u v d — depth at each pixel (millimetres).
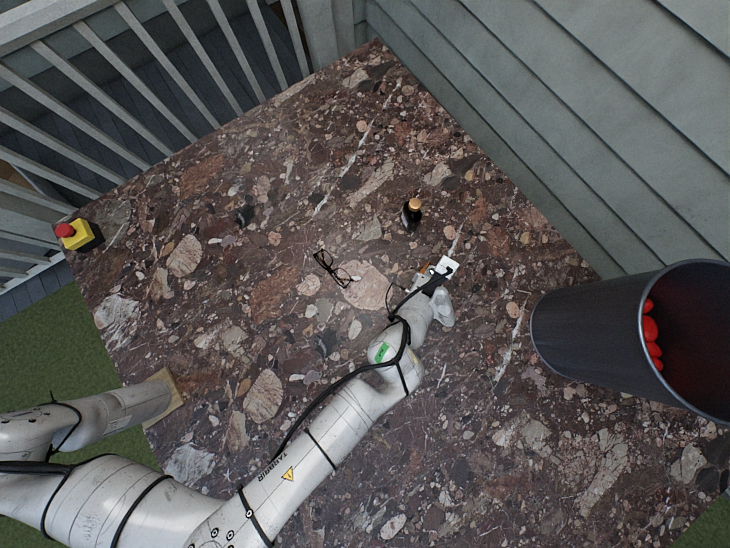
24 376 1409
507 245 782
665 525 622
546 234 787
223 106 1774
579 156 817
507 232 791
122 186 851
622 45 596
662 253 768
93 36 850
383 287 761
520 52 788
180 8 1741
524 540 621
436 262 775
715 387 487
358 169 848
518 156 1024
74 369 1412
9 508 353
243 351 729
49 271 1537
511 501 638
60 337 1451
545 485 644
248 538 293
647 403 680
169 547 341
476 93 1015
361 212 815
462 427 676
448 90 1136
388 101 904
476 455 662
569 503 635
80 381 1398
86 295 773
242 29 1922
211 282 774
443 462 660
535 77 804
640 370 437
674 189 662
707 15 478
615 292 501
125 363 728
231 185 844
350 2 1226
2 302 1502
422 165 847
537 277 759
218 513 310
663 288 570
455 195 821
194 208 828
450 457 662
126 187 850
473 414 683
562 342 604
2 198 1087
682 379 543
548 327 652
